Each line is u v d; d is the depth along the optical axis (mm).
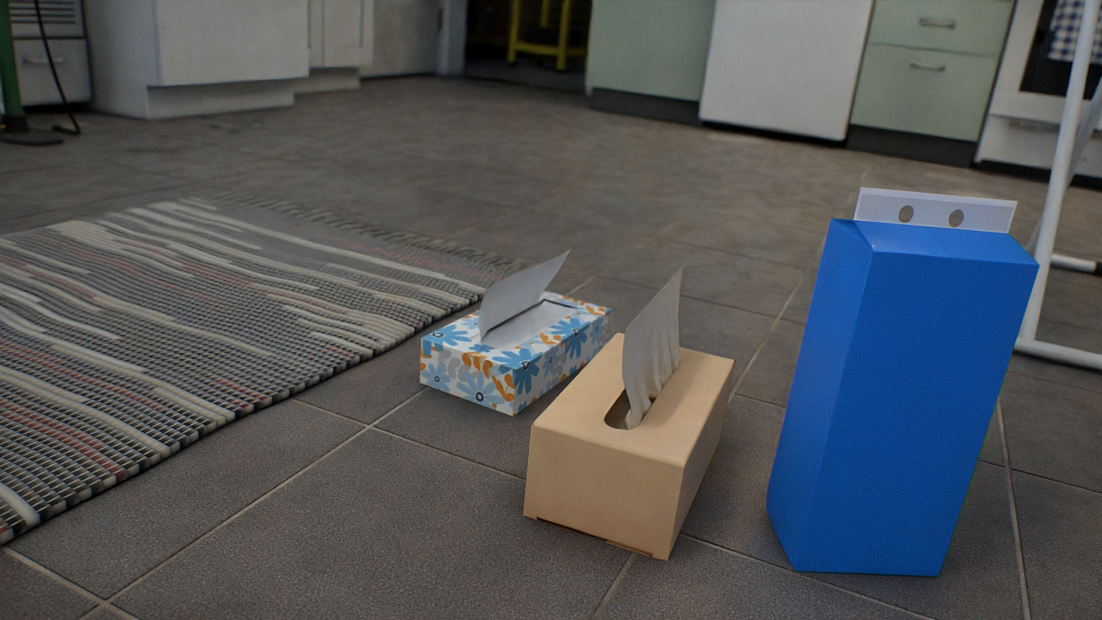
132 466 685
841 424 602
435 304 1105
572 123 2965
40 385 806
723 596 616
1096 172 2636
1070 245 1861
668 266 1405
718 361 808
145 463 695
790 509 668
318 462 737
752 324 1175
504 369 839
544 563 633
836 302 607
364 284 1166
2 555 581
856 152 2961
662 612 593
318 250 1289
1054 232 1184
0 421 737
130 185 1586
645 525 646
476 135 2517
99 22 2238
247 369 875
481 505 698
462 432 811
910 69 2796
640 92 3232
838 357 596
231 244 1281
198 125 2258
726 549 673
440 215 1583
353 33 3188
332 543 632
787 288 1351
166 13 2158
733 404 926
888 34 2794
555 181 1981
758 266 1457
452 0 4120
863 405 597
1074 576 676
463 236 1462
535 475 672
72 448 701
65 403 778
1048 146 2674
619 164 2276
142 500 659
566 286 1257
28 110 2254
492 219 1592
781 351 1089
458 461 760
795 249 1591
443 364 878
